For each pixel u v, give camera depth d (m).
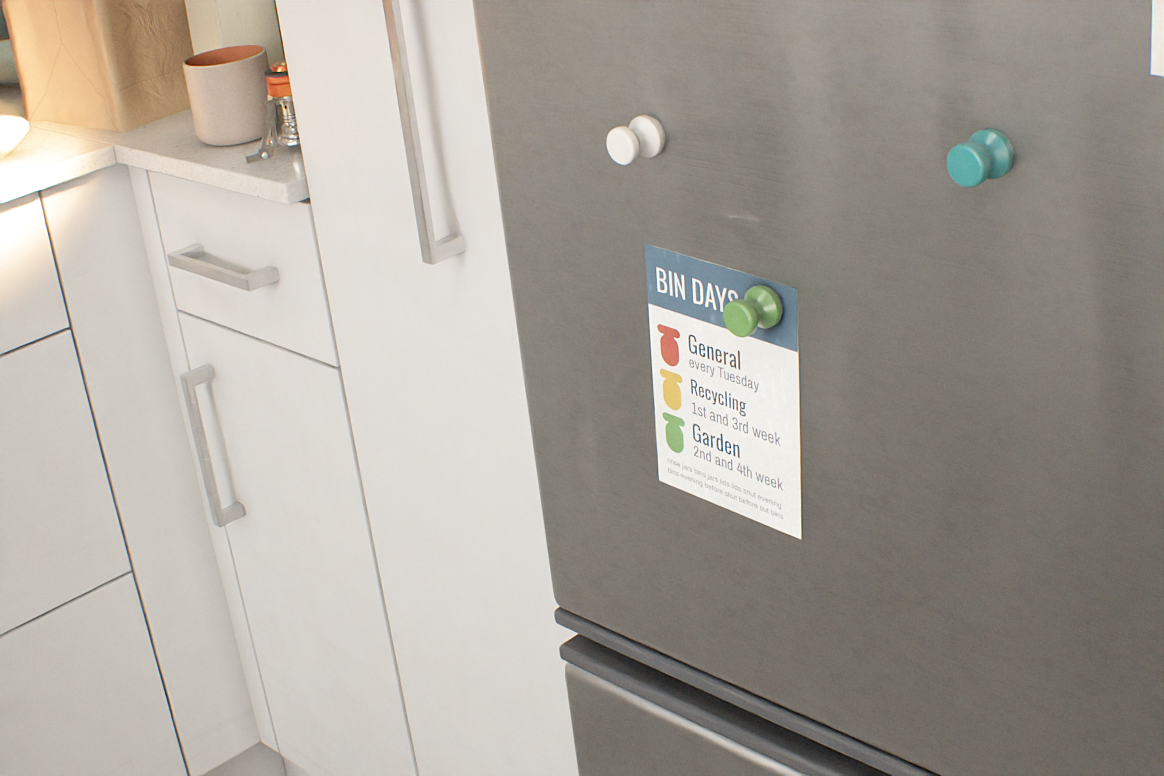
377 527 1.566
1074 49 0.676
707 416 0.927
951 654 0.858
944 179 0.751
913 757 0.907
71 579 1.732
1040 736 0.832
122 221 1.681
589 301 0.966
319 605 1.714
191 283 1.659
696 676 1.026
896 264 0.790
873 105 0.765
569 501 1.052
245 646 1.889
